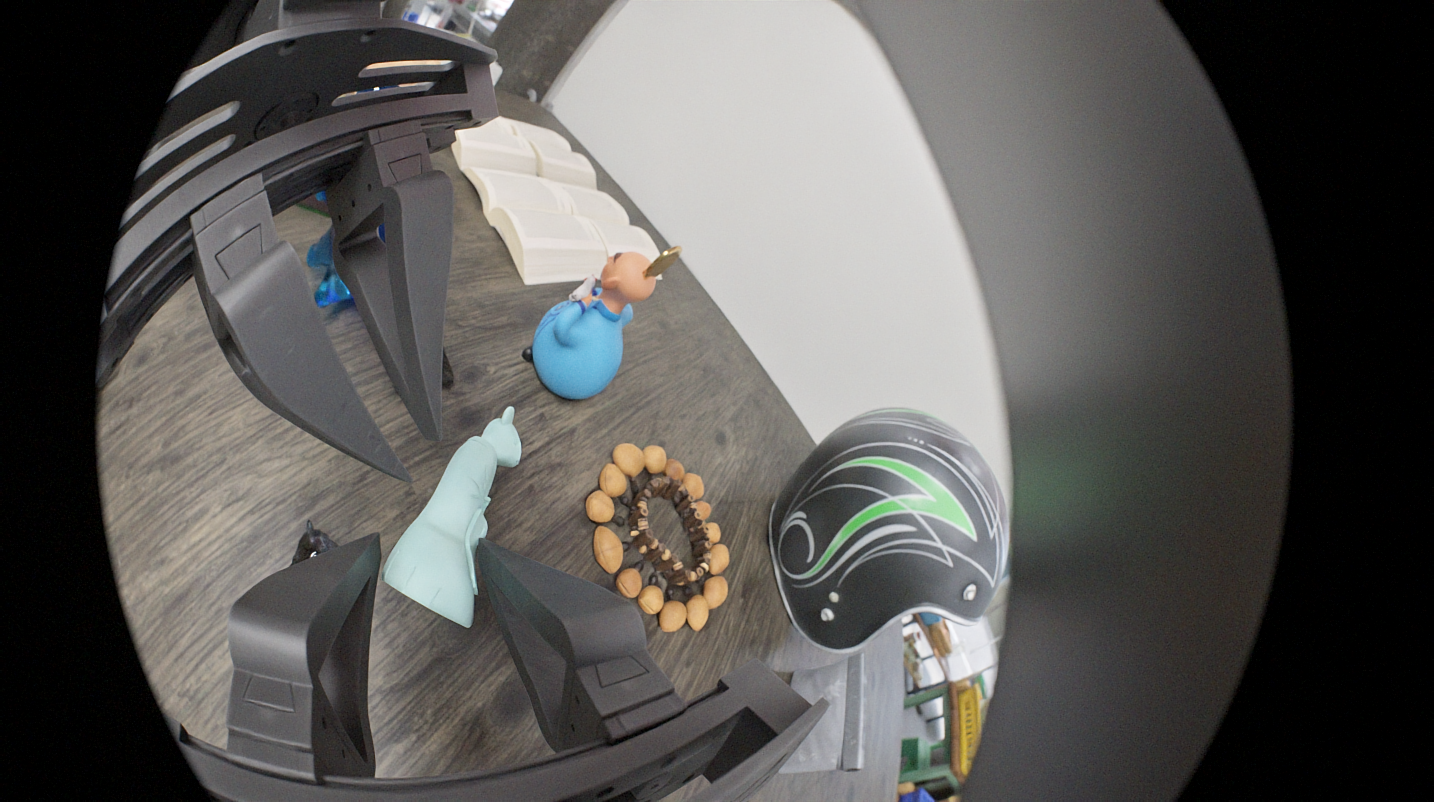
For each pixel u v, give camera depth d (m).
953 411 0.548
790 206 0.562
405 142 0.053
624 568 0.241
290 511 0.089
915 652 2.261
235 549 0.051
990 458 0.534
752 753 0.059
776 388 0.679
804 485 0.363
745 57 0.476
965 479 0.248
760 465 0.470
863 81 0.415
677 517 0.309
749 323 0.670
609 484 0.255
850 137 0.470
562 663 0.085
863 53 0.389
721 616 0.280
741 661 0.265
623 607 0.074
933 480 0.256
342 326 0.151
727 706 0.062
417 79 0.055
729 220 0.616
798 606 0.330
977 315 0.477
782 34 0.429
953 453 0.266
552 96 0.646
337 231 0.059
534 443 0.241
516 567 0.089
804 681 0.273
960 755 0.516
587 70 0.596
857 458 0.313
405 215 0.057
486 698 0.127
